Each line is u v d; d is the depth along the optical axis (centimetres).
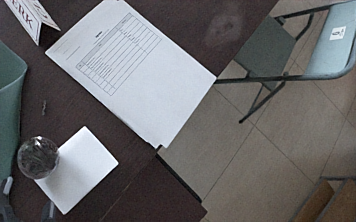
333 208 127.1
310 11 109.2
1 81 49.7
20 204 46.2
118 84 55.3
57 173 48.9
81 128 52.9
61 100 52.8
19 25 53.1
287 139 157.6
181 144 137.0
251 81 106.0
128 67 56.8
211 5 69.1
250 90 156.7
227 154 143.4
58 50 53.2
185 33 64.7
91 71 54.2
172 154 134.5
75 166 50.0
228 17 69.9
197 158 137.9
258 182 145.5
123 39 57.8
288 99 164.3
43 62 53.2
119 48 57.1
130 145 55.1
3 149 46.6
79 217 49.0
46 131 50.6
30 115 50.3
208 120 144.3
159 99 57.3
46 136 50.4
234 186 140.7
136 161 54.8
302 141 160.9
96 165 50.7
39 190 47.9
